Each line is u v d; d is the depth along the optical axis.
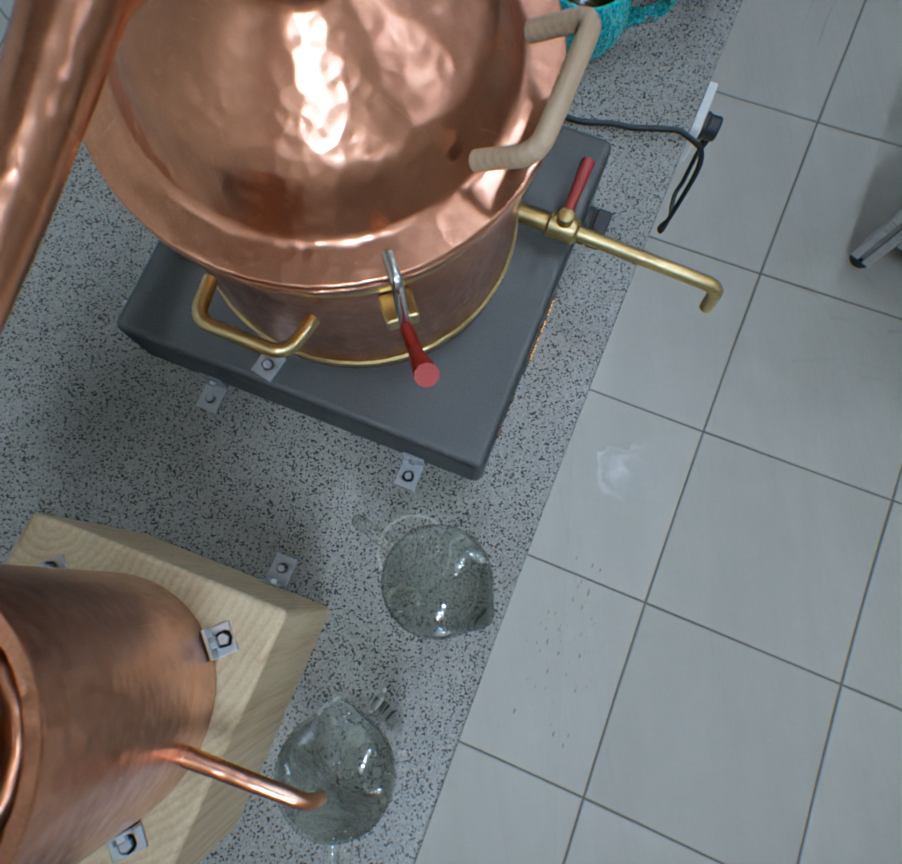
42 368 0.800
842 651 1.333
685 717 1.310
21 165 0.282
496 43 0.456
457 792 1.288
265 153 0.431
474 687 0.730
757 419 1.419
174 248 0.478
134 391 0.794
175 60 0.428
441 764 0.716
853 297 1.467
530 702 1.316
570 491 1.393
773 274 1.479
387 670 0.733
